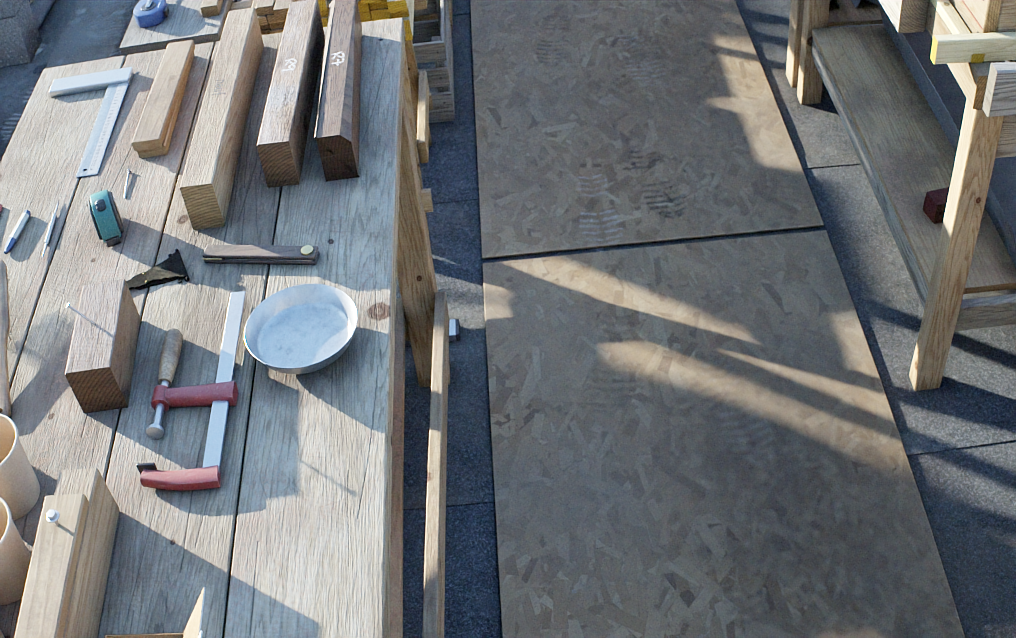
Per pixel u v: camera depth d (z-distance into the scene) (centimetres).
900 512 220.2
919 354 238.2
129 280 158.1
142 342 149.7
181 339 147.4
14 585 119.4
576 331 263.1
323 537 125.4
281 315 149.1
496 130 320.9
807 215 285.6
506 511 228.9
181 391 139.7
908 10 208.4
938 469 227.9
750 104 321.2
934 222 244.0
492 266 280.9
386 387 140.8
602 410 245.8
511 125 322.0
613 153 309.3
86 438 138.1
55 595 109.8
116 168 178.9
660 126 316.6
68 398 143.2
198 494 130.8
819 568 213.0
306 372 140.8
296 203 168.1
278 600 119.8
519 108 327.7
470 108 331.3
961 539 215.2
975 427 234.3
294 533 126.0
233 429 137.6
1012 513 218.1
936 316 227.8
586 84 333.9
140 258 162.2
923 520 218.3
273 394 141.3
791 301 264.5
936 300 224.7
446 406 212.1
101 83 196.0
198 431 137.8
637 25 355.7
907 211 247.9
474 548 224.3
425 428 247.2
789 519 221.8
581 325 264.3
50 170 180.5
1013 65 174.2
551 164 307.9
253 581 121.7
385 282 154.3
